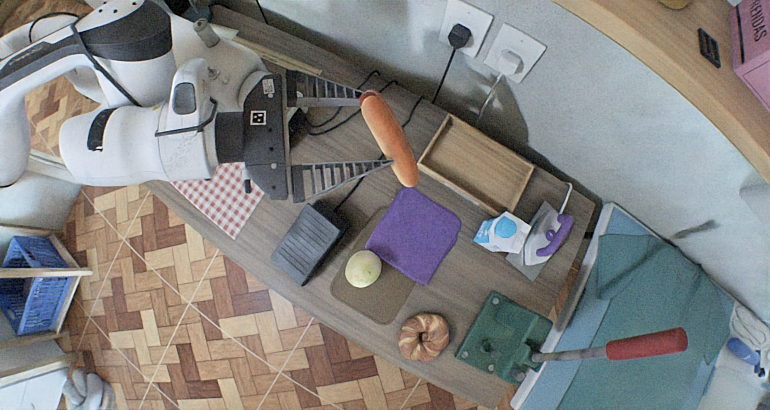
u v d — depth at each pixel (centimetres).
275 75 32.6
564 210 65.7
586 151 59.2
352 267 56.8
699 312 59.7
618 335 59.2
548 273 62.5
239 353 124.4
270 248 63.0
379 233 63.0
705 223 49.3
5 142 18.4
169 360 121.4
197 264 132.9
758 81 14.4
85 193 138.9
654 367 56.8
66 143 20.6
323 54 73.3
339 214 64.9
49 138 146.6
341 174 35.3
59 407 107.3
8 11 175.7
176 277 131.1
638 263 62.6
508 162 67.3
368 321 60.1
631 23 16.0
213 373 121.4
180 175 27.2
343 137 68.5
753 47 13.8
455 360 58.4
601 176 63.2
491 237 52.2
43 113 151.1
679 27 16.3
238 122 28.9
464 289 61.8
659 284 61.8
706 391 53.5
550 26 38.5
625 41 17.0
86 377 107.5
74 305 123.9
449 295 61.5
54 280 109.1
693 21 16.7
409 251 62.6
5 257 94.0
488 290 61.8
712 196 42.1
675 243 64.1
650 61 16.8
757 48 13.3
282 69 72.3
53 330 110.5
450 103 75.8
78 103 152.3
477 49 51.4
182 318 126.7
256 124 30.6
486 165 67.0
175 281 130.6
